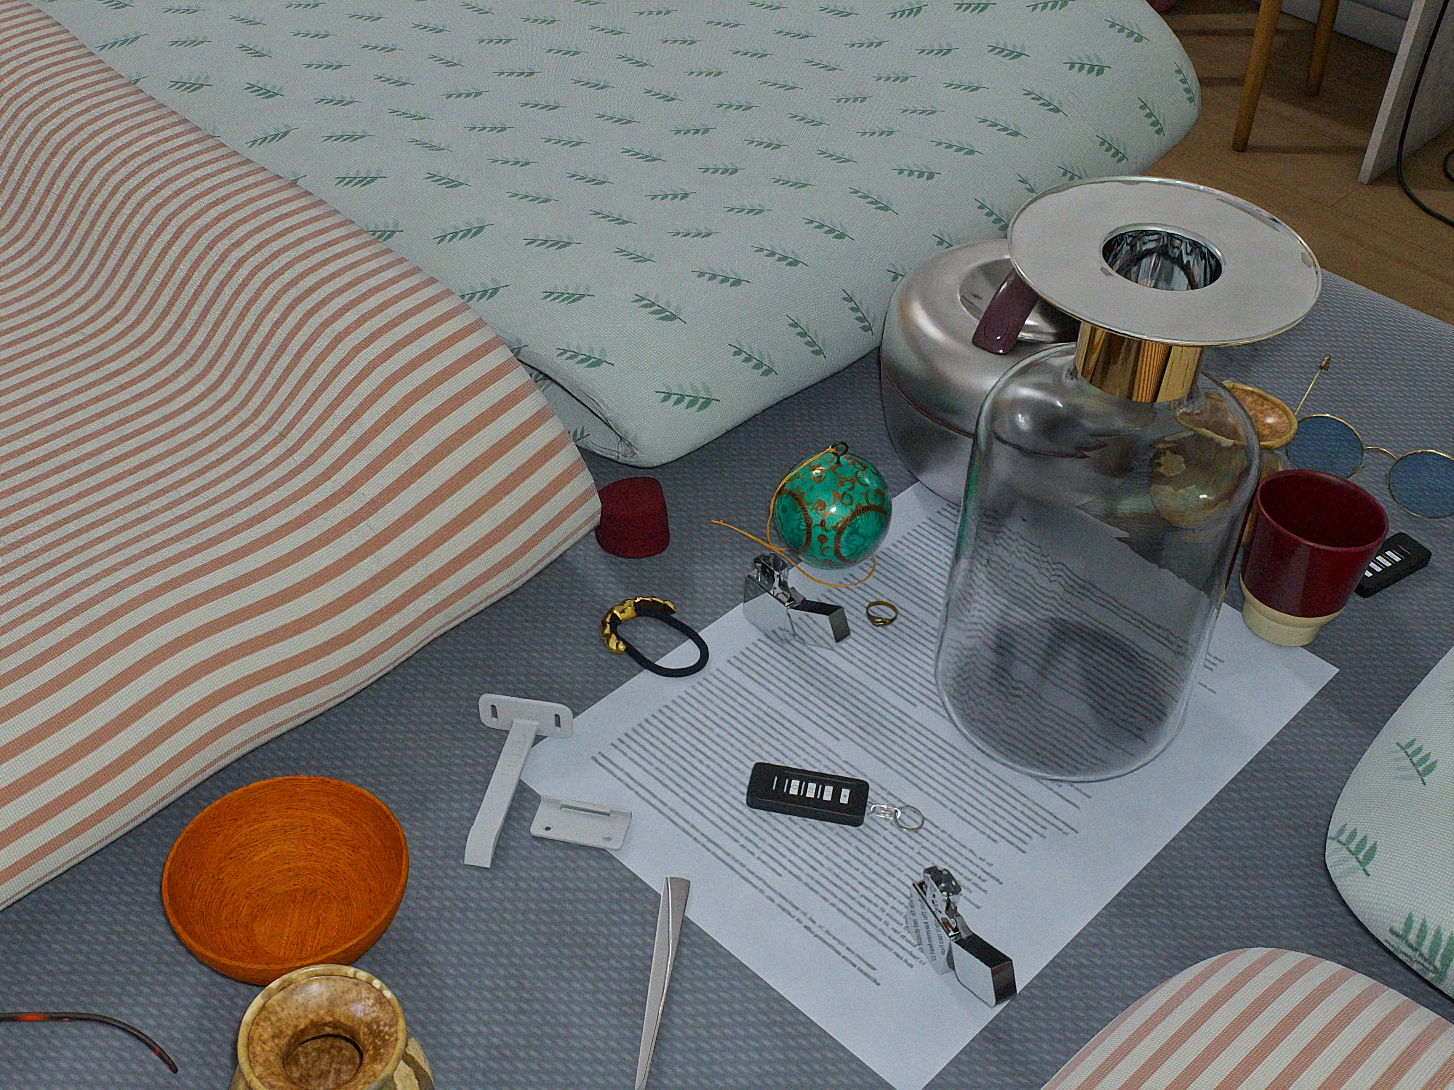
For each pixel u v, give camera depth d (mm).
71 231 1154
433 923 905
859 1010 875
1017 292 1081
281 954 877
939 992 885
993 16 1436
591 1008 870
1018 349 1080
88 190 1153
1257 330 794
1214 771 1006
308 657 943
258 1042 739
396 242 1238
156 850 932
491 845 931
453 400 1000
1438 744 883
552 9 1504
